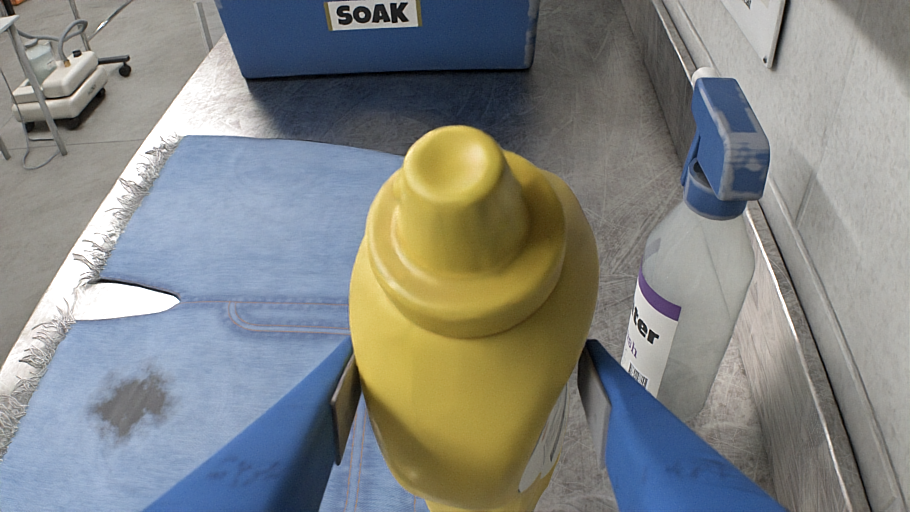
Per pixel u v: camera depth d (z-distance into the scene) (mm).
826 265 379
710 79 343
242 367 507
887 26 294
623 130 733
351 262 586
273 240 617
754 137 306
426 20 803
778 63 445
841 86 352
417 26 810
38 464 445
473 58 839
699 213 350
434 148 117
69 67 2599
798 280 421
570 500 419
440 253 121
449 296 125
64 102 2557
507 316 127
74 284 599
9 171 2457
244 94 852
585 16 970
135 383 501
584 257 148
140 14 3624
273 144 748
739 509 92
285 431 118
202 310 556
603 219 623
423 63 849
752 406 459
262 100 835
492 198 113
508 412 140
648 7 808
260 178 691
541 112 769
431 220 115
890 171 302
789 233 437
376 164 702
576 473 433
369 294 147
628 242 597
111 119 2685
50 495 425
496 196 113
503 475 148
